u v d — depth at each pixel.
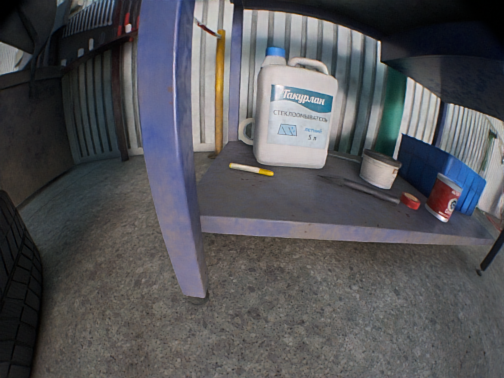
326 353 0.229
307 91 0.315
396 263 0.385
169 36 0.080
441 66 0.162
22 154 0.467
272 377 0.204
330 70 0.755
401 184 0.448
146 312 0.275
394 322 0.254
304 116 0.351
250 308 0.302
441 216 0.279
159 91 0.110
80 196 0.629
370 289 0.327
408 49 0.221
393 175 0.360
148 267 0.359
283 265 0.386
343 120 0.947
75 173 0.932
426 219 0.277
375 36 0.319
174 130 0.131
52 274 0.288
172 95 0.113
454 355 0.138
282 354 0.234
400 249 0.431
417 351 0.189
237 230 0.254
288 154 0.406
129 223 0.481
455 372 0.106
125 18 0.414
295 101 0.329
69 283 0.284
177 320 0.272
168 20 0.070
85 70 0.677
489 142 0.527
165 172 0.154
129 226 0.469
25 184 0.544
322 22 0.552
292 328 0.270
